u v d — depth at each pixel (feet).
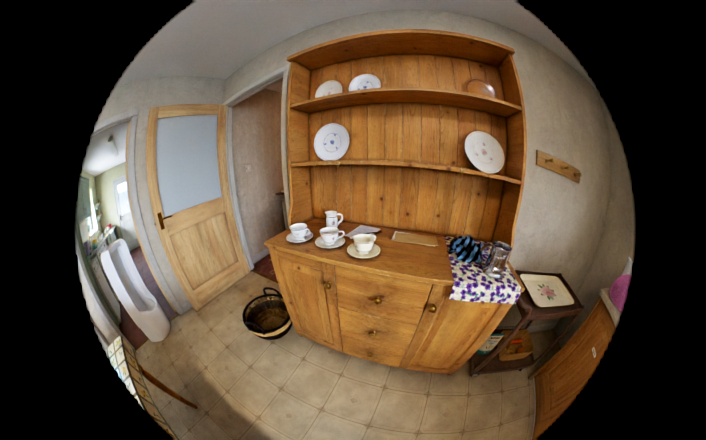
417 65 1.931
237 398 1.741
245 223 6.289
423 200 2.843
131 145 1.209
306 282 2.659
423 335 2.213
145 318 1.661
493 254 1.658
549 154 1.566
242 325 3.798
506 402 1.182
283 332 3.434
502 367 1.941
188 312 3.552
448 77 1.842
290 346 3.470
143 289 2.150
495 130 1.905
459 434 0.991
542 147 1.608
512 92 1.257
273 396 2.096
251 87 3.202
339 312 2.647
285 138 3.434
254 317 3.910
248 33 1.587
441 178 2.594
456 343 2.060
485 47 0.968
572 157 1.212
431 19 1.297
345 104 2.547
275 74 2.862
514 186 1.813
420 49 1.643
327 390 2.460
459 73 1.723
